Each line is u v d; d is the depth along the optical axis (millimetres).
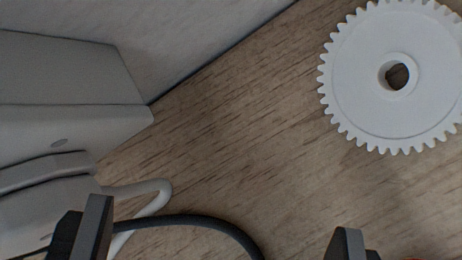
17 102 183
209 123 317
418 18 252
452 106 247
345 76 267
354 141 282
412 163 271
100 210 172
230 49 311
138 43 256
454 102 247
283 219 300
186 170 324
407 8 253
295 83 294
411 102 255
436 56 250
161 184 291
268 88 301
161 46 271
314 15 289
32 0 189
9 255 223
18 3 187
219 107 314
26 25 201
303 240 296
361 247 176
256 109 304
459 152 262
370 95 262
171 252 331
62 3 198
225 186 314
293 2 299
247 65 305
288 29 295
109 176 348
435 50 250
